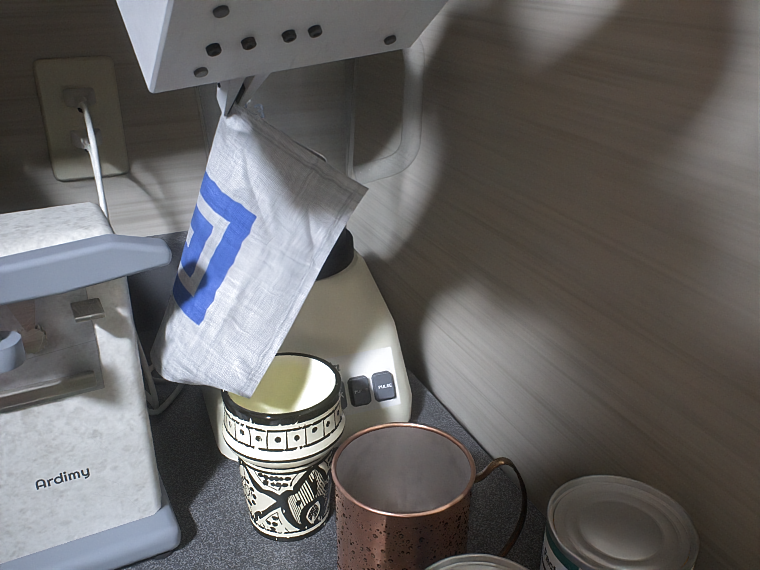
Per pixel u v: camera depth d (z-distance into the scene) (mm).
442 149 621
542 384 546
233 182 445
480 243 592
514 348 573
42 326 416
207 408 630
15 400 420
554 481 554
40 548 473
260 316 461
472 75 558
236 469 584
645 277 427
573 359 505
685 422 419
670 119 389
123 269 404
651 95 398
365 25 327
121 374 452
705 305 390
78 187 720
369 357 598
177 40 278
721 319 382
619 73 417
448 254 645
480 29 537
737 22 342
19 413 431
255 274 457
